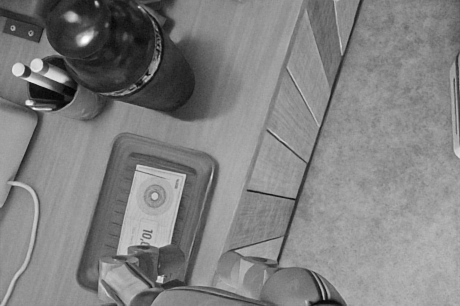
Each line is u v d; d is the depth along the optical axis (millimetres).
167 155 767
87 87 599
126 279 242
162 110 764
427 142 1572
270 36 761
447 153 1558
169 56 635
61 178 805
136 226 763
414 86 1593
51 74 690
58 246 796
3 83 839
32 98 674
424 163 1568
